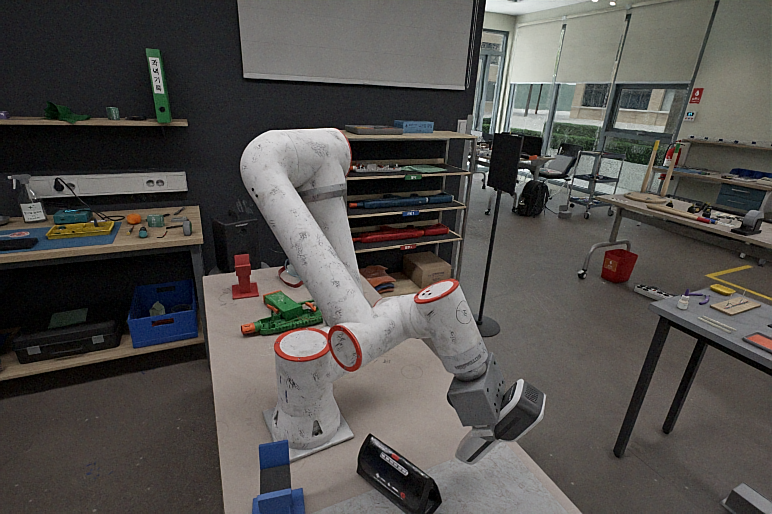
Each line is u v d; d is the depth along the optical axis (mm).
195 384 2054
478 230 4636
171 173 2199
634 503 1548
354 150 2639
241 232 2038
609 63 5735
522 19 7099
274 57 2230
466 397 651
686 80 4883
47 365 1898
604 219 5314
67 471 1568
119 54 1963
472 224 4843
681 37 4876
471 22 2653
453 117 2855
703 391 2178
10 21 1767
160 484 1535
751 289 3445
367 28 2379
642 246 4367
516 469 817
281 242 705
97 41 1912
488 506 740
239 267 1383
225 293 1461
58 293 2229
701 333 1345
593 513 1503
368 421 923
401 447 859
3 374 1827
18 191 1994
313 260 675
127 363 2183
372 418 932
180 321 2087
